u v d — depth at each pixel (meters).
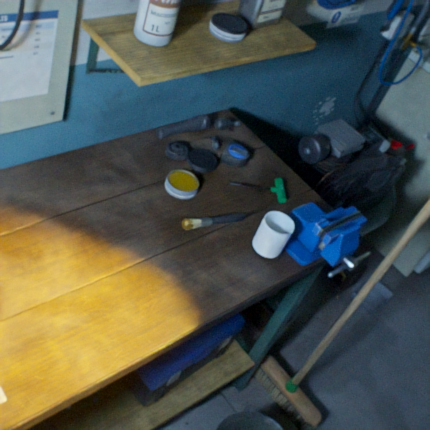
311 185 2.037
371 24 2.128
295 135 2.374
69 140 1.562
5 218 1.334
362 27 2.103
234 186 1.620
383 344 2.543
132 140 1.636
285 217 1.449
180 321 1.272
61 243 1.329
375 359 2.476
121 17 1.357
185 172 1.575
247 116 2.040
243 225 1.525
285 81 2.034
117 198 1.471
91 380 1.126
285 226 1.460
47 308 1.206
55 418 1.764
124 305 1.261
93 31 1.288
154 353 1.215
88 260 1.317
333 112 2.444
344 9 1.945
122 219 1.428
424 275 2.913
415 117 2.567
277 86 2.024
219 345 1.947
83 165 1.518
